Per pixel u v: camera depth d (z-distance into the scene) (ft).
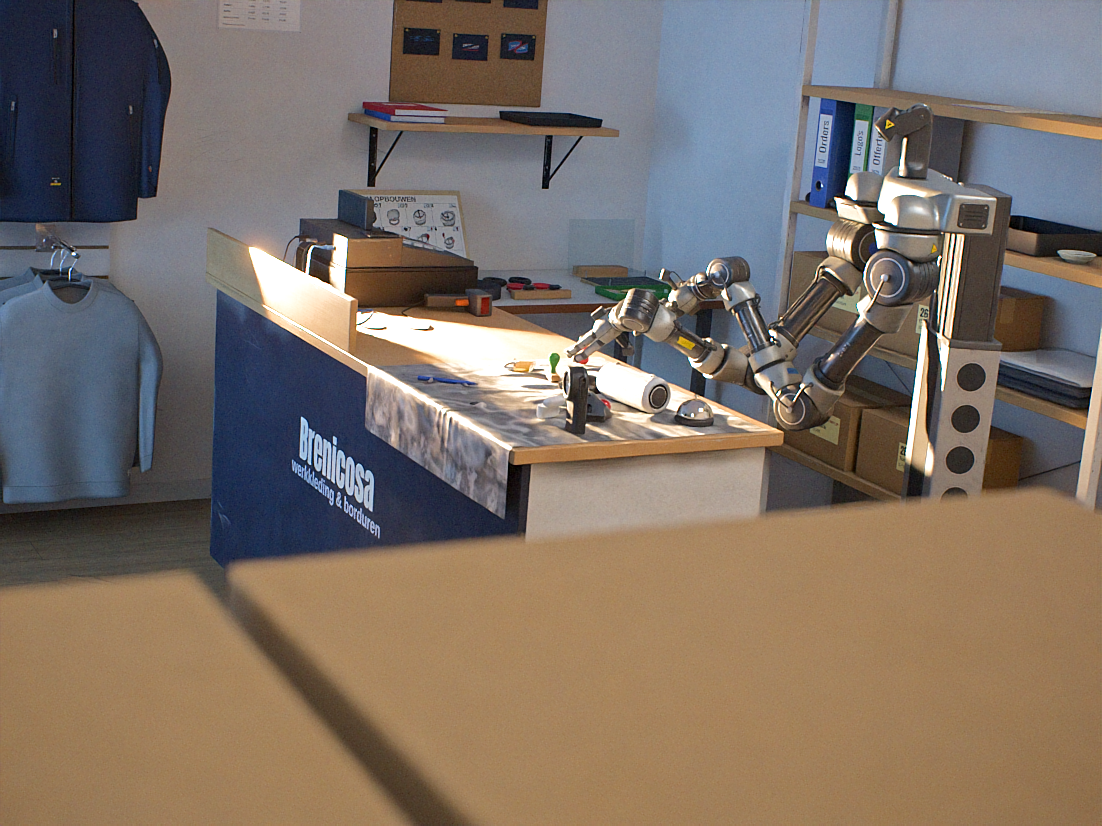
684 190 21.221
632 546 1.239
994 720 0.981
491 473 11.481
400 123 18.962
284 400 15.261
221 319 16.703
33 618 1.024
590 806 0.842
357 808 0.822
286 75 19.373
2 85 16.767
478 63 20.392
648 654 1.040
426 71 20.108
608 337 12.852
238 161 19.357
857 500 18.578
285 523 15.405
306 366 14.736
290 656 1.037
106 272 18.893
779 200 19.525
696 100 20.888
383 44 19.821
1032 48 15.978
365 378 13.600
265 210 19.646
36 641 0.991
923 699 1.003
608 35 21.155
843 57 18.395
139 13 17.218
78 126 17.203
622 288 20.243
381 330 14.628
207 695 0.935
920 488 12.734
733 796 0.863
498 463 11.381
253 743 0.882
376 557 1.176
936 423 12.410
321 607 1.076
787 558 1.239
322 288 14.060
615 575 1.175
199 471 20.049
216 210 19.377
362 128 19.952
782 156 19.432
